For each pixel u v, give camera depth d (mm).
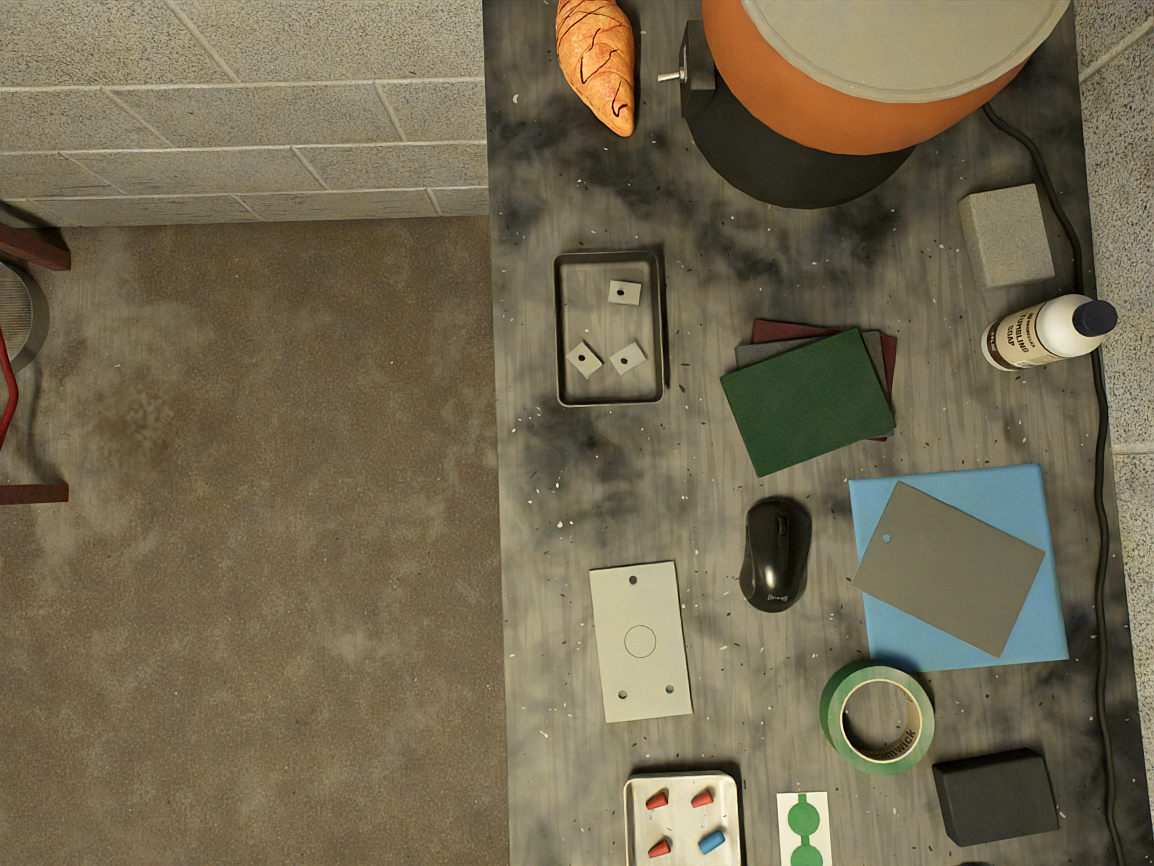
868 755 720
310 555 1610
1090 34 788
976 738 737
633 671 734
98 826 1563
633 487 752
